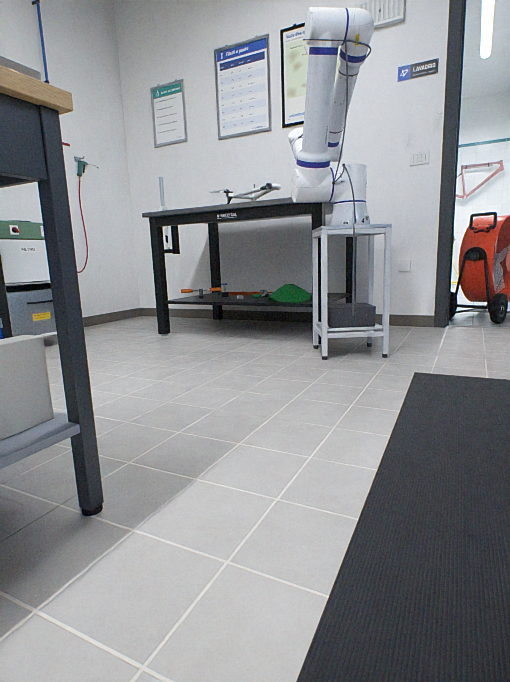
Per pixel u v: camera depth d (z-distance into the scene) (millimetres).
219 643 564
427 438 1147
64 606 634
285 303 2466
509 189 6468
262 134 3170
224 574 687
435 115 2639
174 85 3419
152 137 3617
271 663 534
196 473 1016
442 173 2671
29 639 580
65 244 764
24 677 527
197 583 670
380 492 896
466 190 6728
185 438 1219
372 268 2249
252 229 3354
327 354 2191
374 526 785
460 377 1689
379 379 1722
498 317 2867
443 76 2581
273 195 3221
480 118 6472
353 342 2467
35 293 2547
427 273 2832
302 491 922
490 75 5662
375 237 2940
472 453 1053
